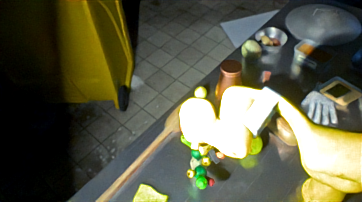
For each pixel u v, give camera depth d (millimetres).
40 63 2082
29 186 2077
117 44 2320
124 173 1168
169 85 2607
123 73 2488
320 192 1015
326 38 1626
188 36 3044
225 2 3408
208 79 1509
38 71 2139
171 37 3050
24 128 2398
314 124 583
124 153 1257
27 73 2156
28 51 2008
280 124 1216
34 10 1779
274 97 609
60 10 1770
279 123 1220
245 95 624
